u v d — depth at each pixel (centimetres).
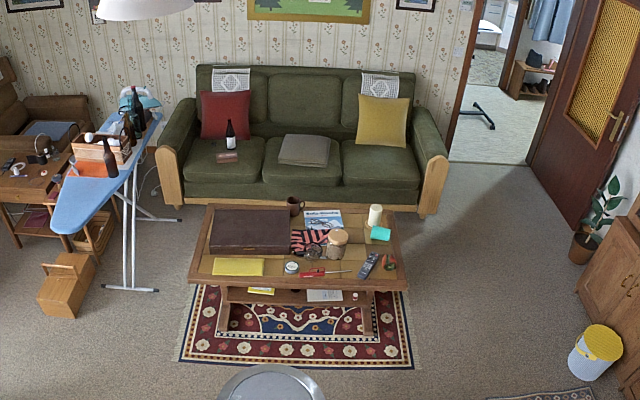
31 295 256.9
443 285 284.1
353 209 261.2
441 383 226.4
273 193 319.1
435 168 301.2
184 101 346.7
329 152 327.9
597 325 226.3
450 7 312.9
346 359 237.5
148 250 297.7
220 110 325.4
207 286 274.9
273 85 333.8
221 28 325.5
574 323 257.7
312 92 334.9
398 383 226.5
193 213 331.2
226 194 319.9
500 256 306.8
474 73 590.8
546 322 259.1
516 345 245.7
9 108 322.7
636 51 248.3
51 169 268.4
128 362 227.3
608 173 304.0
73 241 278.9
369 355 240.0
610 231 240.3
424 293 278.3
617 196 274.1
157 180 362.2
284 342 245.0
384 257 222.8
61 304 237.7
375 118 327.8
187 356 233.4
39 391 205.3
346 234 223.4
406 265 297.8
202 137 334.4
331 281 216.4
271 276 217.3
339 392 221.7
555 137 356.5
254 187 315.8
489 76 586.7
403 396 220.2
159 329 246.9
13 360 217.8
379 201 323.1
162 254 295.5
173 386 218.4
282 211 246.4
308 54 339.2
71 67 341.5
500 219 340.2
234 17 320.2
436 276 290.4
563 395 215.9
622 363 214.8
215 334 246.5
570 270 296.0
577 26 316.2
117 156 220.8
